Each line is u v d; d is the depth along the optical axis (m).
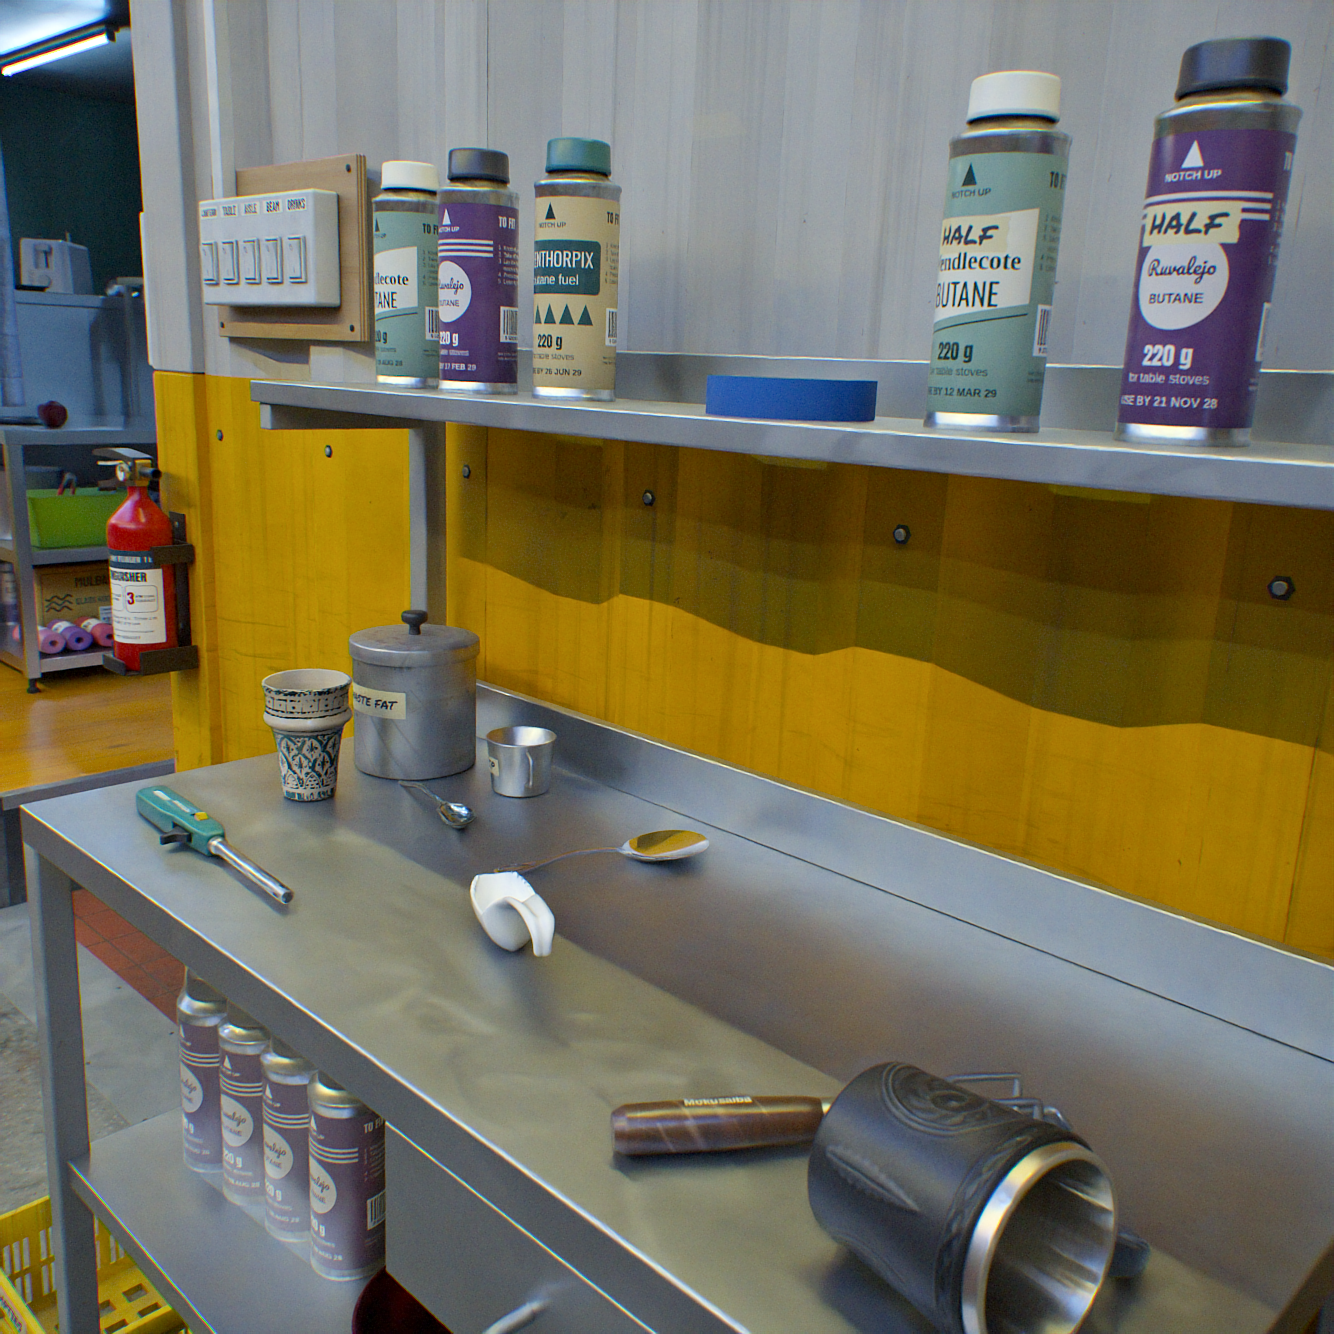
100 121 7.208
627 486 1.178
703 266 1.084
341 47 1.406
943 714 0.974
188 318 1.703
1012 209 0.696
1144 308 0.649
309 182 1.457
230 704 1.818
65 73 6.527
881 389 0.900
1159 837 0.871
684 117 1.067
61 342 4.125
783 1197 0.628
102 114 7.209
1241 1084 0.748
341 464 1.521
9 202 6.959
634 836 1.093
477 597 1.365
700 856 1.055
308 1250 1.084
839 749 1.051
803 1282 0.571
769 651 1.130
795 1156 0.660
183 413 1.749
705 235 1.078
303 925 0.901
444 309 1.043
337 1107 1.013
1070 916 0.886
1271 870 0.810
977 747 0.972
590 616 1.294
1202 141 0.615
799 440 0.740
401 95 1.394
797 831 1.054
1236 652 0.806
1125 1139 0.688
